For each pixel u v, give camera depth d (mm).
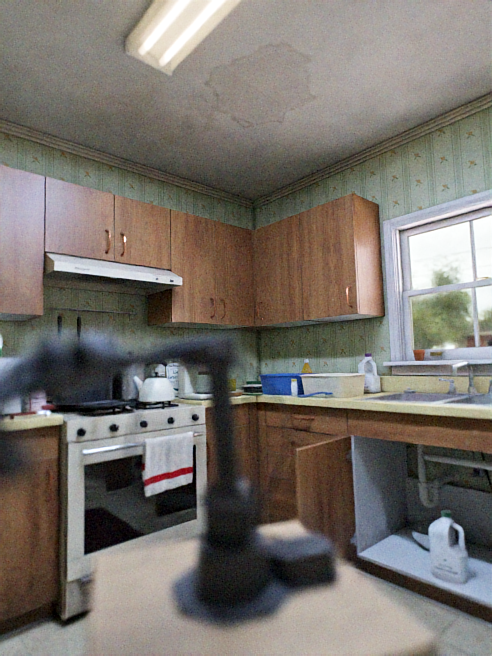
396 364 2552
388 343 2678
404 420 1971
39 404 1953
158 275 2464
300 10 1679
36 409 1945
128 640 600
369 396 2385
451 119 2416
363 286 2555
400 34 1818
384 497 2354
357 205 2586
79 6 1630
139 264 2543
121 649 582
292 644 582
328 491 2015
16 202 2109
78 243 2303
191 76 2045
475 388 2210
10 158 2397
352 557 2108
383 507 2339
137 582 760
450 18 1740
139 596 714
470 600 1789
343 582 740
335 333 2990
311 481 1931
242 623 630
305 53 1914
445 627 1728
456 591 1791
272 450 2613
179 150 2748
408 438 1953
